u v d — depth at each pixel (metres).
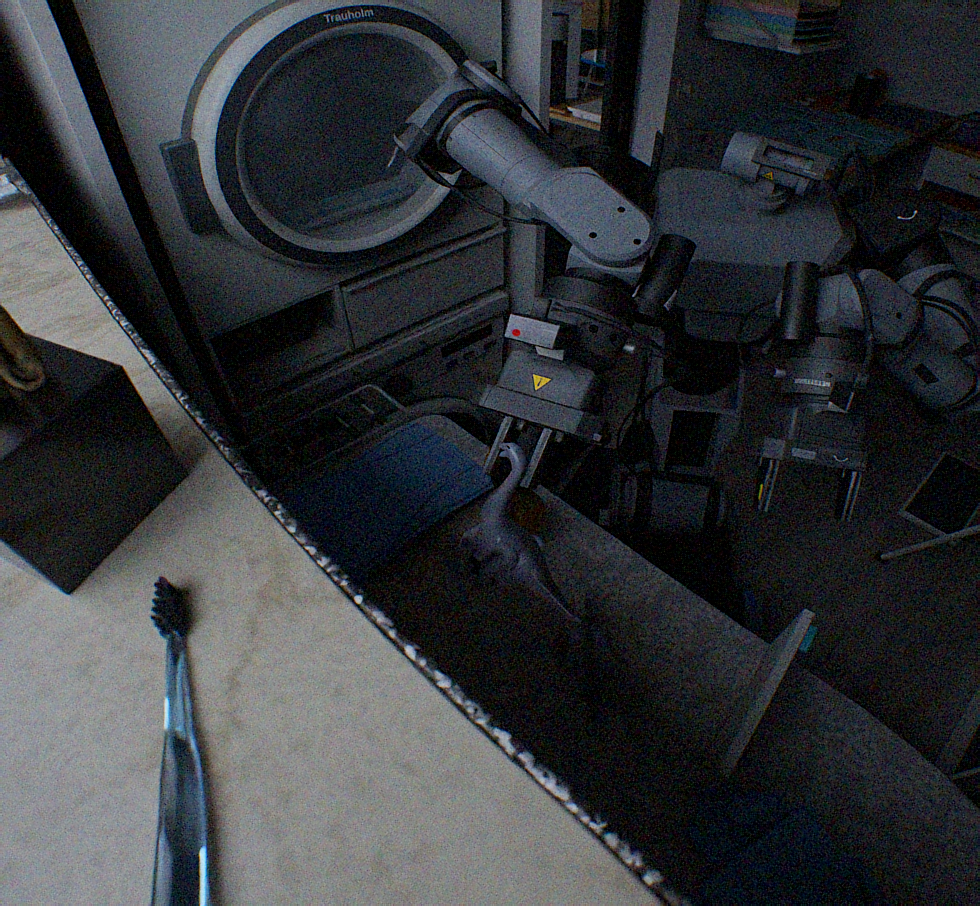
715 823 0.555
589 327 0.546
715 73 2.202
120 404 0.225
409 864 0.155
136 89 0.674
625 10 1.960
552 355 0.543
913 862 0.537
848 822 0.565
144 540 0.243
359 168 1.281
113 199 0.687
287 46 0.717
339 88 1.328
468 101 0.627
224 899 0.147
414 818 0.164
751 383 2.406
